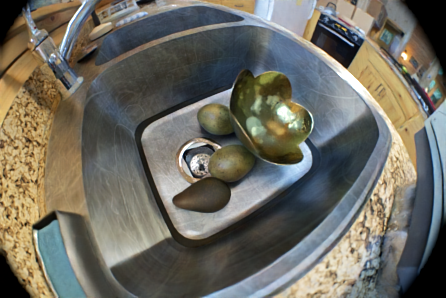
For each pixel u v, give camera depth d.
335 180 0.151
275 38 0.256
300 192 0.226
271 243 0.115
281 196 0.266
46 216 0.056
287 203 0.217
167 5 0.484
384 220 0.077
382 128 0.129
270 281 0.072
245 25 0.254
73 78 0.161
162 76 0.281
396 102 0.514
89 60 0.233
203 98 0.387
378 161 0.107
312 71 0.226
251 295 0.067
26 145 0.090
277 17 1.059
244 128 0.317
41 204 0.089
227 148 0.261
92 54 0.251
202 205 0.229
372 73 0.765
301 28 1.284
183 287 0.092
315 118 0.277
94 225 0.092
